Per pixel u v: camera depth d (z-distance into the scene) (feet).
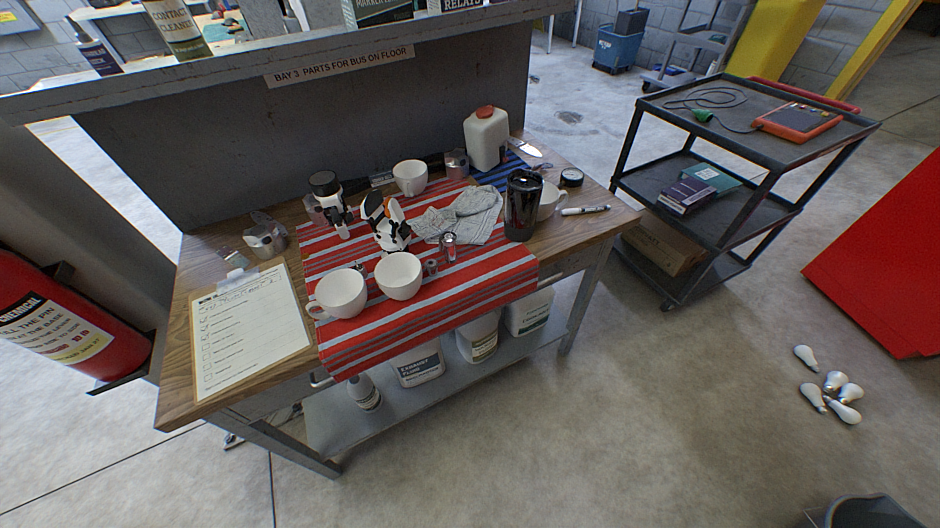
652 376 4.921
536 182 2.543
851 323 5.304
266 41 2.524
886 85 10.785
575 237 2.848
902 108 9.741
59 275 2.273
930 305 4.392
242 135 2.888
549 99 11.534
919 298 4.484
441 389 4.237
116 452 4.639
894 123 9.217
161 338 3.150
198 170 2.914
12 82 12.807
